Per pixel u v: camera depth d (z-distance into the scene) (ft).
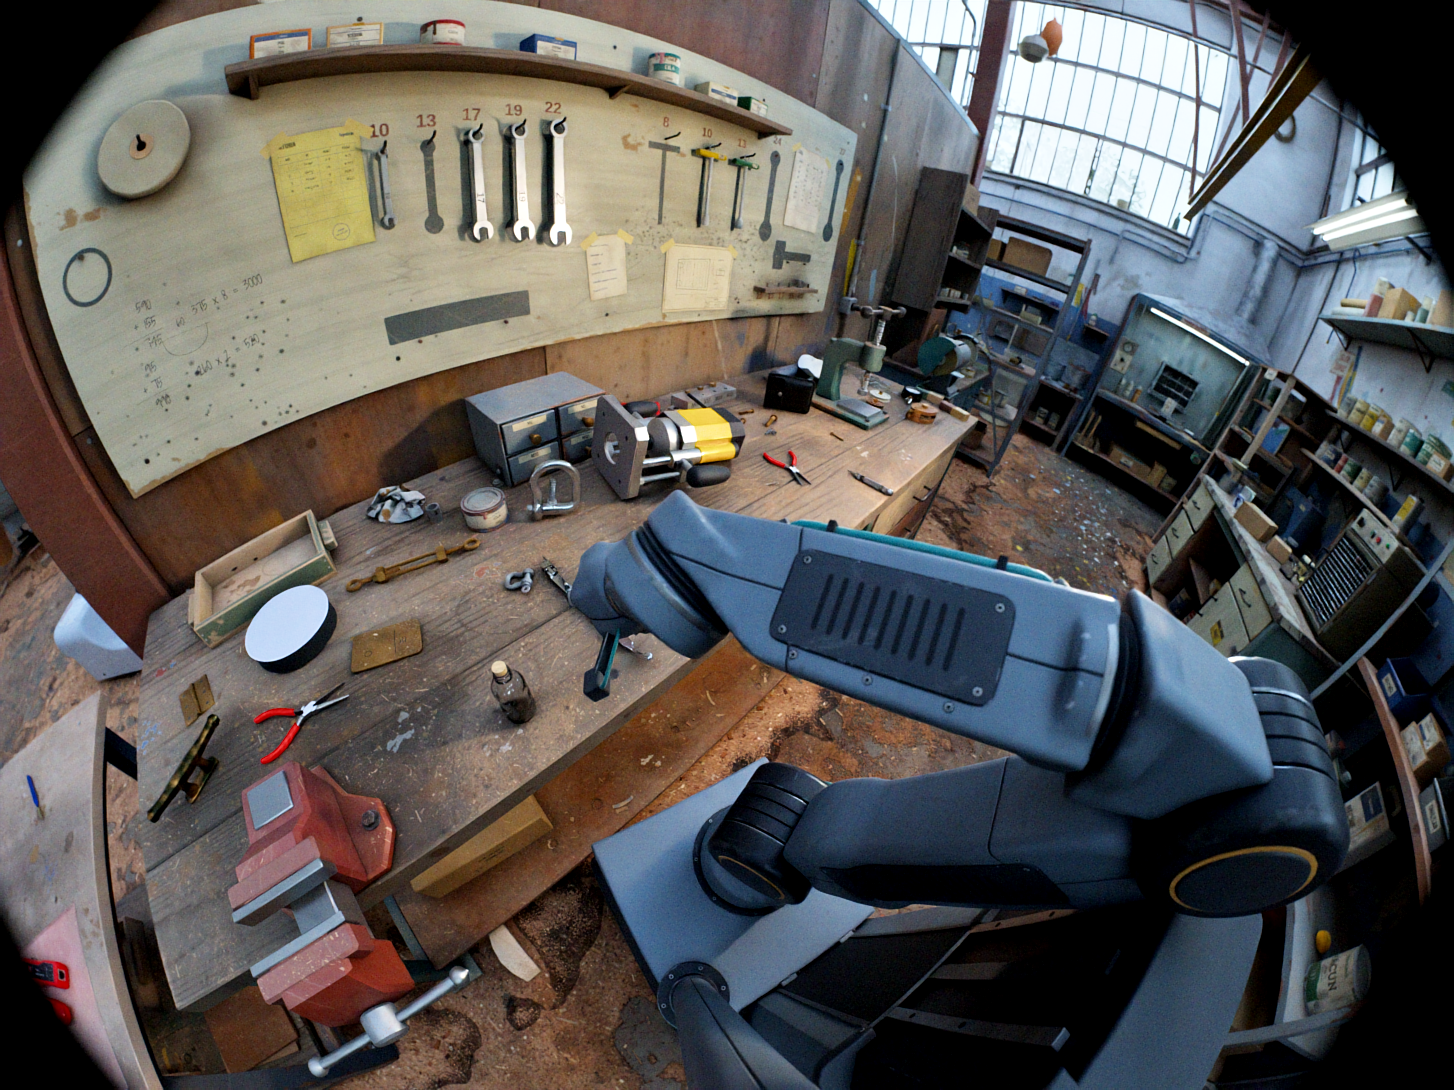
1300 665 2.552
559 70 1.551
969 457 10.747
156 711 1.128
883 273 5.966
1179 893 0.314
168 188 0.687
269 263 1.329
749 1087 0.297
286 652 1.443
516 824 2.674
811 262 4.520
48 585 3.591
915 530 5.959
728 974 1.344
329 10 0.642
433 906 2.406
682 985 1.182
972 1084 0.317
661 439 2.678
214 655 1.438
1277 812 0.212
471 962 2.517
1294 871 0.183
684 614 0.695
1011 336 13.217
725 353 4.533
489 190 1.961
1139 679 0.350
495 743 1.462
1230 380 7.858
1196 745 0.295
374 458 2.473
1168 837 0.330
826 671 0.553
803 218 3.968
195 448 1.462
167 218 0.772
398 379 2.272
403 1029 0.612
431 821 1.205
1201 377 8.600
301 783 0.957
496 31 1.274
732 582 0.666
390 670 1.608
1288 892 0.190
